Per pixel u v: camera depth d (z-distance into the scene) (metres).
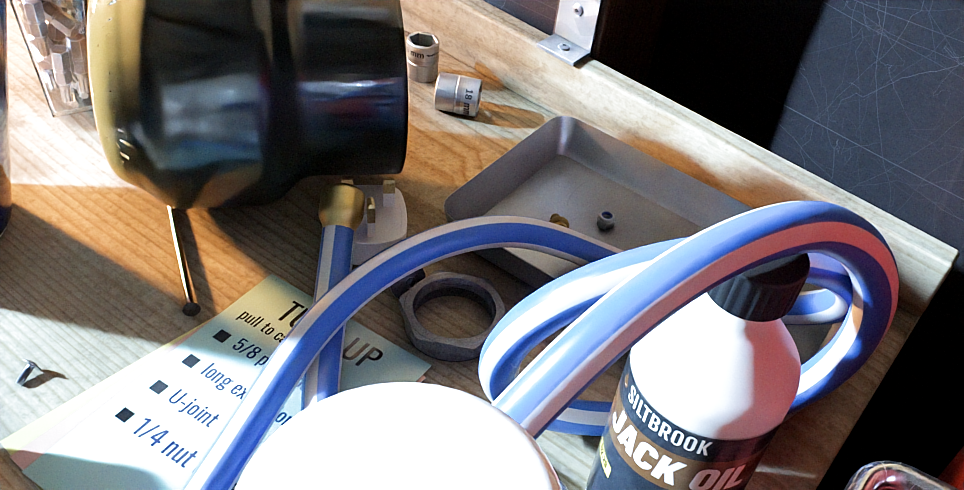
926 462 0.725
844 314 0.392
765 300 0.283
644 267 0.256
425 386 0.187
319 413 0.178
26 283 0.439
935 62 0.555
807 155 0.642
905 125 0.588
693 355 0.303
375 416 0.179
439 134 0.580
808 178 0.535
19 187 0.485
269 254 0.481
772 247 0.265
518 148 0.534
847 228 0.286
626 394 0.331
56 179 0.494
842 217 0.284
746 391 0.302
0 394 0.393
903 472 0.310
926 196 0.605
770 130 0.649
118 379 0.409
